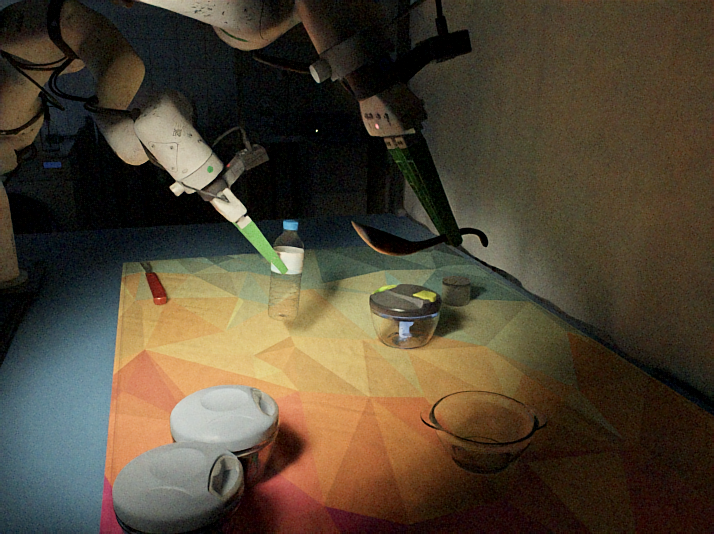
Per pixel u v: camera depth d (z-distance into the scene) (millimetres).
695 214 1028
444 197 679
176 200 3949
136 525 621
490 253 1671
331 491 797
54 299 1400
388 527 737
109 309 1350
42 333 1231
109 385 1043
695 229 1031
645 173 1112
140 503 625
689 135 1024
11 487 796
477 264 1680
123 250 1752
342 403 998
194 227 1994
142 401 995
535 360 1150
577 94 1287
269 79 3917
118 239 1854
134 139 1036
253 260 1682
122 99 1133
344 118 3890
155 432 915
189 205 3983
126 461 849
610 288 1251
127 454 864
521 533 731
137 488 640
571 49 1292
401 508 769
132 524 624
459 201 1843
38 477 816
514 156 1543
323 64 631
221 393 814
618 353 1184
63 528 729
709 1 969
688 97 1017
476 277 1578
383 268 1635
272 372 1092
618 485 816
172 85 3751
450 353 1172
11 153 1392
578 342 1226
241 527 734
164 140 980
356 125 4178
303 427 932
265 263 1659
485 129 1640
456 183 1851
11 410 966
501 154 1586
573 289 1338
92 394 1015
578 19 1266
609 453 882
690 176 1031
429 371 1104
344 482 814
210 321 1296
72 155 3283
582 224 1295
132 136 1035
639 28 1120
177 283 1506
